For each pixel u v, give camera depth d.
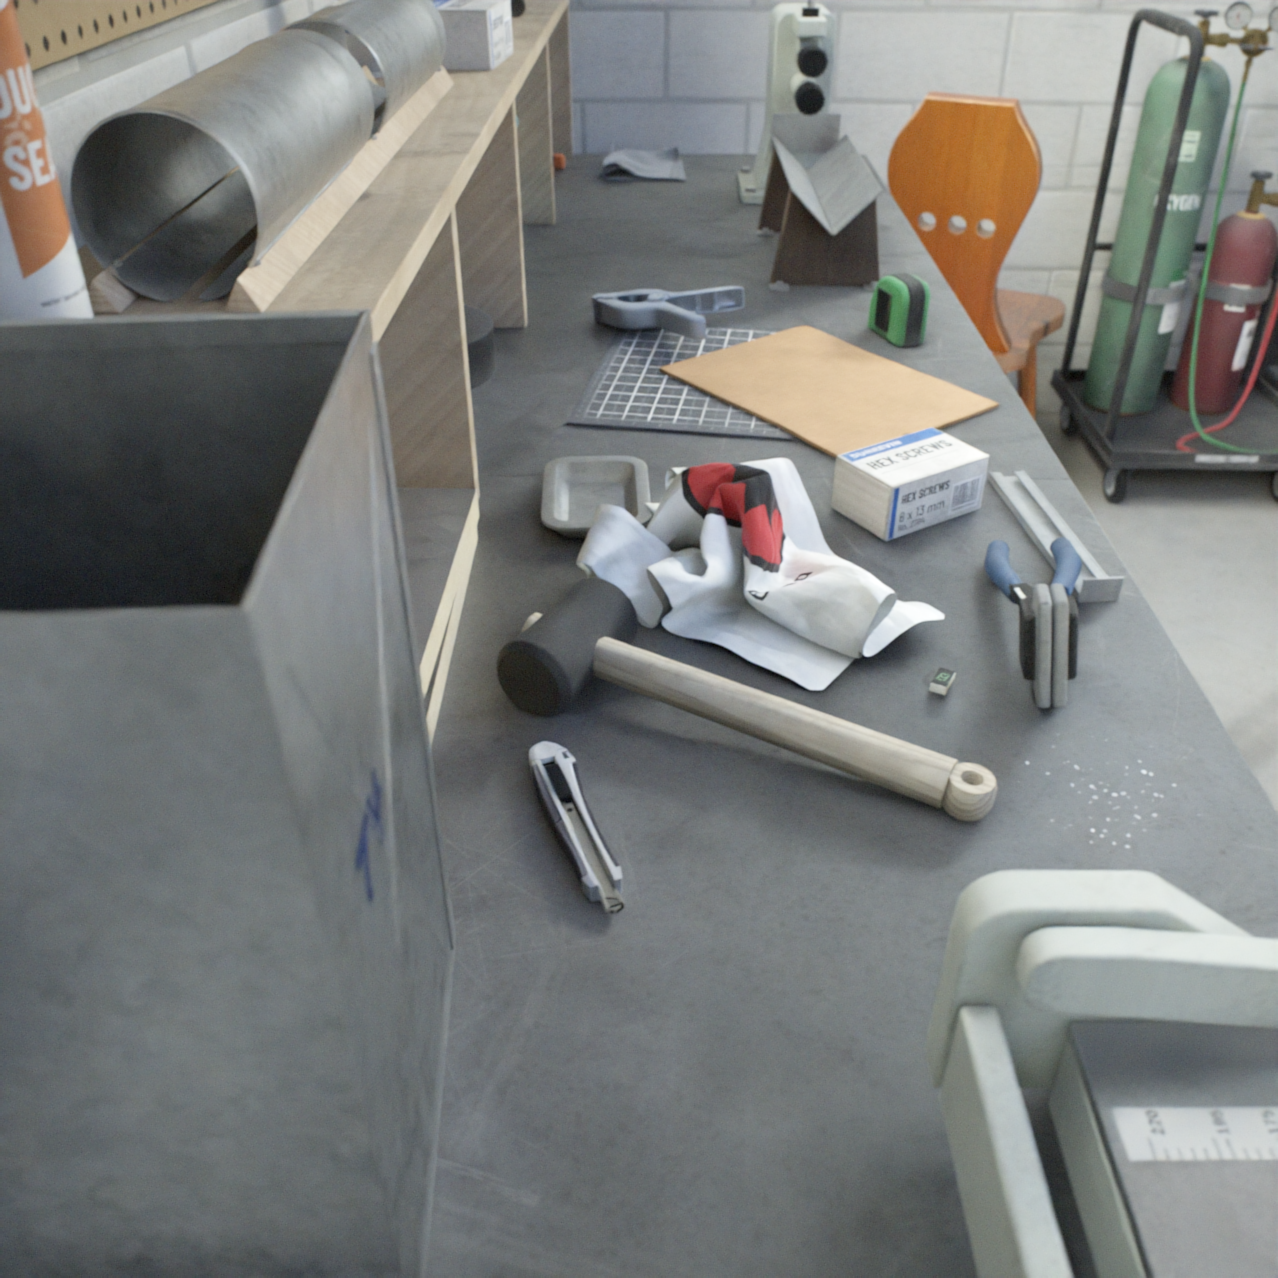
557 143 2.097
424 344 0.941
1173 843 0.682
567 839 0.669
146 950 0.322
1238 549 2.652
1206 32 2.479
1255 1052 0.476
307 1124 0.370
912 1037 0.573
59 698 0.273
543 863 0.671
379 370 0.436
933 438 1.015
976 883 0.474
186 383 0.438
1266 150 2.864
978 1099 0.452
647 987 0.599
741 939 0.624
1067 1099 0.491
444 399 0.967
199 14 0.986
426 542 0.871
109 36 0.786
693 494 0.881
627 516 0.869
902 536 0.978
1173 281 2.714
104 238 0.648
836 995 0.594
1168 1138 0.445
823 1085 0.551
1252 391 3.041
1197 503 2.834
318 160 0.729
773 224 1.707
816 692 0.802
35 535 0.470
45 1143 0.370
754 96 2.819
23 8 0.677
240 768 0.288
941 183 2.272
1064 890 0.463
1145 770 0.735
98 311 0.631
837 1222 0.496
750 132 2.864
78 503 0.463
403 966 0.454
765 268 1.574
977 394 1.223
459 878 0.661
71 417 0.443
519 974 0.605
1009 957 0.471
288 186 0.671
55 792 0.289
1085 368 3.191
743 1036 0.574
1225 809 0.705
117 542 0.474
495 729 0.770
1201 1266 0.404
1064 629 0.751
